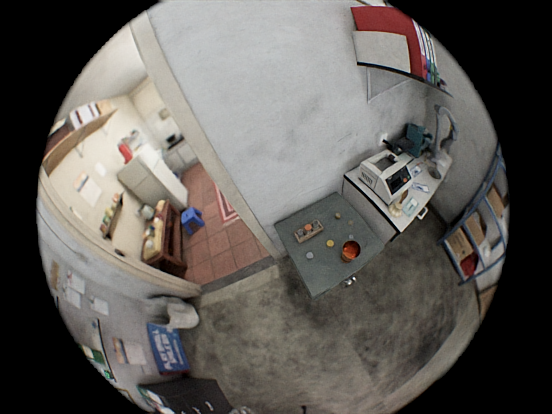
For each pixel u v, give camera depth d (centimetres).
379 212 63.3
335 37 23.2
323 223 78.8
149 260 123.2
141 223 159.5
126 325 58.4
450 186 72.4
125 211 132.6
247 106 38.5
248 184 61.1
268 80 34.0
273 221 86.8
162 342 82.1
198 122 35.1
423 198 54.5
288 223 84.8
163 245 131.2
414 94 48.5
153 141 257.2
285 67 31.7
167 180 190.0
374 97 44.0
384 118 59.9
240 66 27.9
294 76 34.9
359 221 73.1
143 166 143.0
